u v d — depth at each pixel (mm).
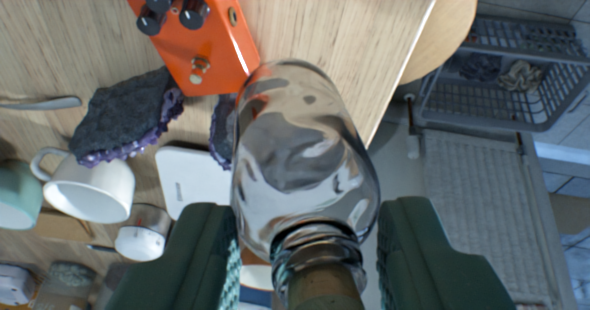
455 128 1658
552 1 1278
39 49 368
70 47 363
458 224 1353
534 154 1637
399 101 1691
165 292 69
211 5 275
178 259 77
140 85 370
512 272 1278
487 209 1399
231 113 350
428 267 73
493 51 1204
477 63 1475
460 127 1661
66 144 485
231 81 329
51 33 352
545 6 1294
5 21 346
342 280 82
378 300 1254
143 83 369
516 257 1312
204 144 458
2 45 368
